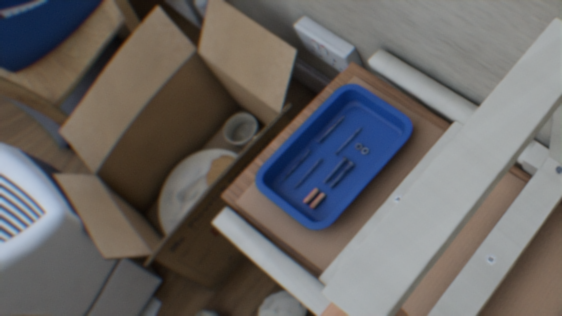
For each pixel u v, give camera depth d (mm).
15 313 872
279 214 882
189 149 1384
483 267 796
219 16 1181
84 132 1076
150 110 1196
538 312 818
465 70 877
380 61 982
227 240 1230
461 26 776
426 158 905
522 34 697
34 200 845
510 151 483
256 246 836
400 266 440
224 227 850
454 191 467
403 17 865
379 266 440
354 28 1025
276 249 833
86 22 1300
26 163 908
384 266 440
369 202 891
